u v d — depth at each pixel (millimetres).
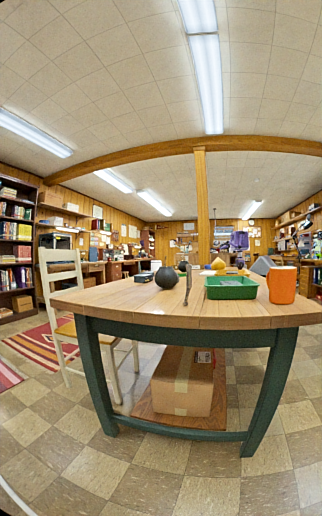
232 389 902
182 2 242
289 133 1485
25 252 2010
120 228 5365
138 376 1089
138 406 601
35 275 2358
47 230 2699
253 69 764
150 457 432
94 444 460
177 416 546
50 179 2424
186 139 1871
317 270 2602
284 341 379
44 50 414
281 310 359
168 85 1046
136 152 2026
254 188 3448
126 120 1490
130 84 1002
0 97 619
